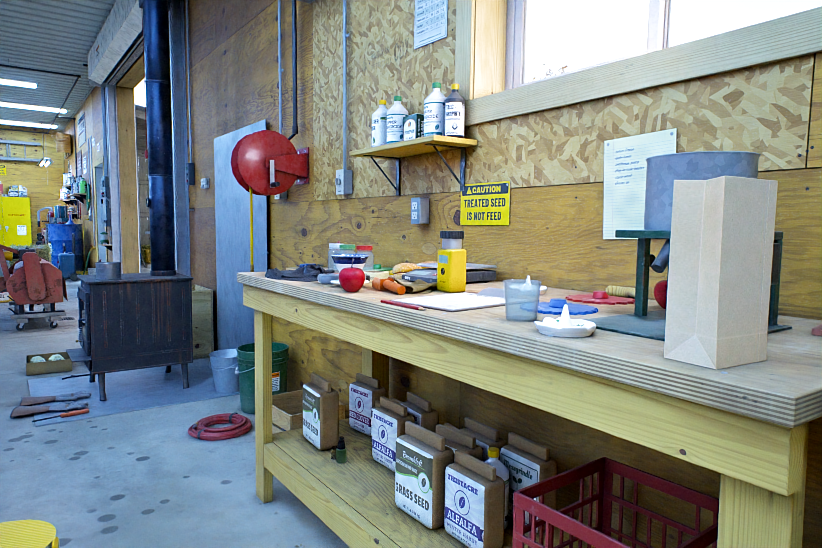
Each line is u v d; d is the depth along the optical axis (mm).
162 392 3758
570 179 1781
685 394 781
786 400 682
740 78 1368
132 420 3248
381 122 2464
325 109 3094
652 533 1603
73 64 8696
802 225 1275
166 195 3863
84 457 2738
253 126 3891
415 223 2369
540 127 1872
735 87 1378
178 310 3802
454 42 2206
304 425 2314
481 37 2125
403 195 2544
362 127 2787
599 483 1455
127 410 3395
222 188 4488
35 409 3318
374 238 2739
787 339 1024
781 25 1279
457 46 2166
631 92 1600
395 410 2044
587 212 1735
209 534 2070
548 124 1844
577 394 954
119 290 3597
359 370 2906
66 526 2123
